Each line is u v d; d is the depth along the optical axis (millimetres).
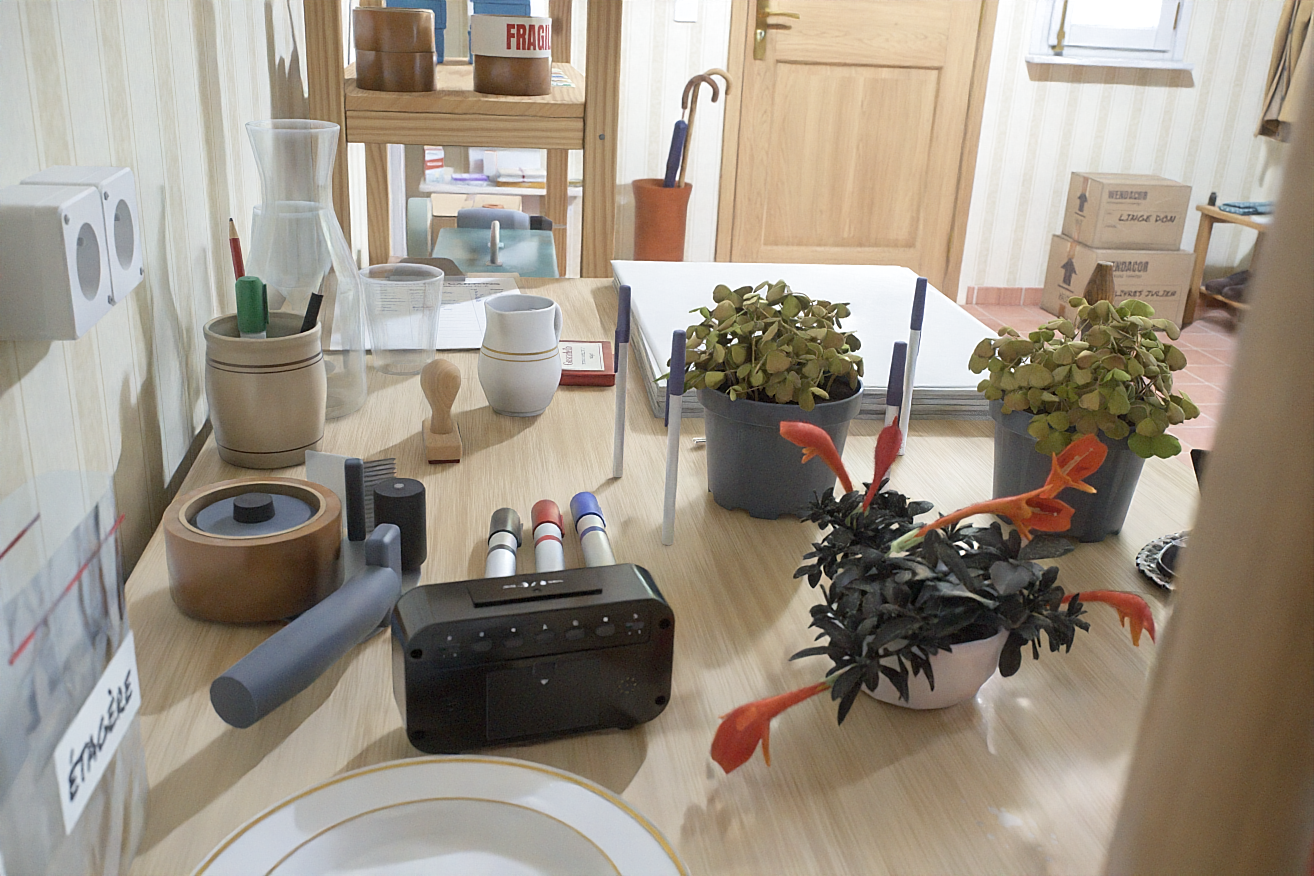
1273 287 152
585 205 1545
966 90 4444
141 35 844
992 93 4462
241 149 1212
